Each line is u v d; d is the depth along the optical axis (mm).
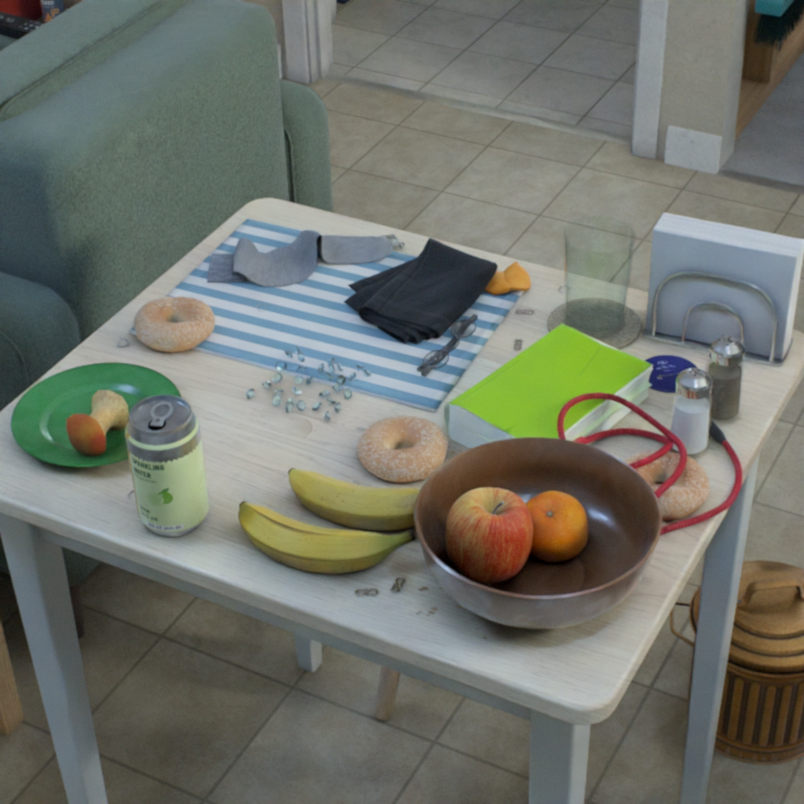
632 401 1614
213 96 2256
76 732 1796
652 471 1507
